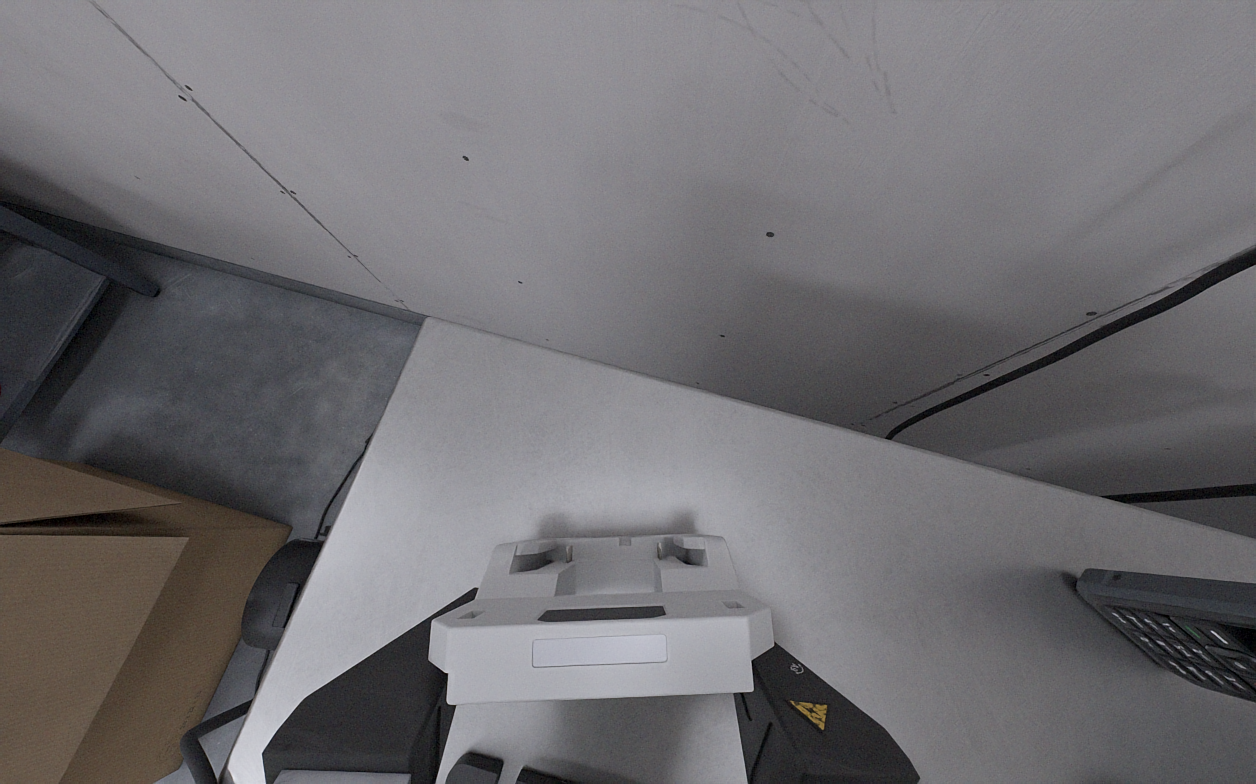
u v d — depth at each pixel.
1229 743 0.206
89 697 0.773
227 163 0.774
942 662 0.213
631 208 0.598
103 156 0.877
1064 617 0.219
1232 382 0.597
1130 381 0.656
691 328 0.884
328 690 0.097
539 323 1.081
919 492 0.235
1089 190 0.406
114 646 0.791
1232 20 0.279
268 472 1.227
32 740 0.715
